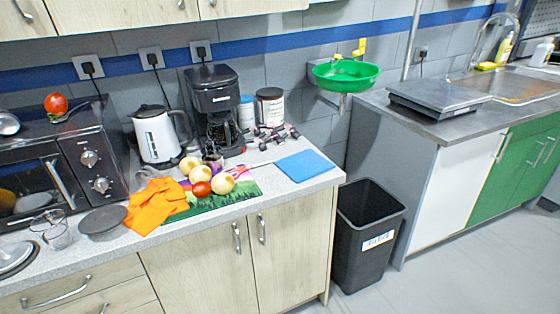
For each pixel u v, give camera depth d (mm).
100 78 1117
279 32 1304
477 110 1376
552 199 1956
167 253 916
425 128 1256
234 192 955
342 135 1770
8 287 717
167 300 1022
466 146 1297
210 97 1000
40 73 1038
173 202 928
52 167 769
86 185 870
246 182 999
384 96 1597
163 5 802
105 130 860
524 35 1930
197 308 1109
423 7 1545
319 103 1584
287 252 1162
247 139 1158
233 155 1141
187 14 835
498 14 1584
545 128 1504
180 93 1263
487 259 1708
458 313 1456
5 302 778
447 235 1683
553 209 1974
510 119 1279
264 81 1392
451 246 1799
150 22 809
